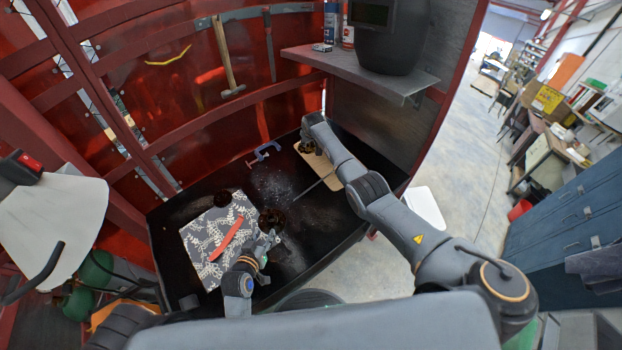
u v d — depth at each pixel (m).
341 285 1.258
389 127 0.847
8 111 0.146
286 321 0.095
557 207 0.717
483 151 2.142
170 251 0.616
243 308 0.347
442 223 1.116
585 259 0.344
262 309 0.984
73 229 0.186
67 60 0.231
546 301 0.566
